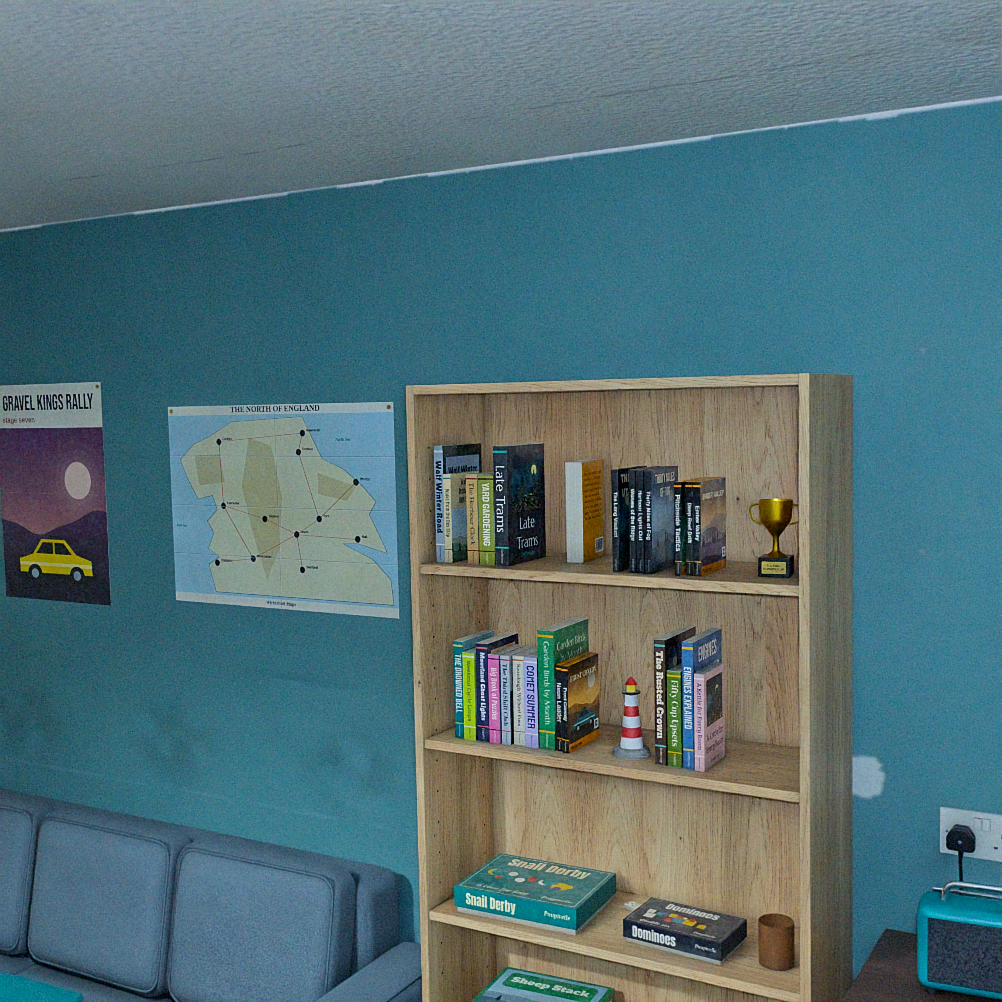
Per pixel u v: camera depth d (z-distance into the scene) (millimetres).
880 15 1648
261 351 2968
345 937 2681
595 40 1731
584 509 2397
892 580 2265
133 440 3206
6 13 1565
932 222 2181
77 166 2545
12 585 3487
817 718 2097
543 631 2347
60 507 3363
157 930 2891
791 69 1908
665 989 2532
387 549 2828
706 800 2452
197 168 2590
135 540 3232
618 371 2505
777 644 2353
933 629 2236
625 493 2275
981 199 2138
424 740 2459
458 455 2486
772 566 2150
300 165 2579
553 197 2547
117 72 1845
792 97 2086
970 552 2193
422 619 2443
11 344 3410
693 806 2467
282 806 3051
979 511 2180
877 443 2259
